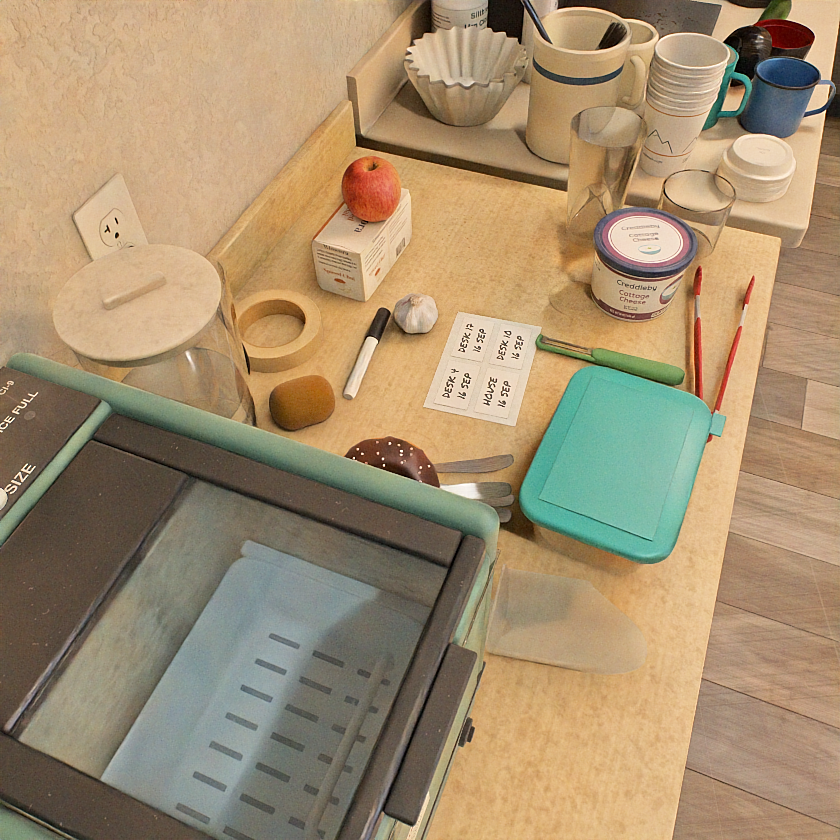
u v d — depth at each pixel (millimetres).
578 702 618
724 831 1362
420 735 337
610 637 651
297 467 426
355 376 822
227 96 824
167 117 744
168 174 770
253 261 938
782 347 2077
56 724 387
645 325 878
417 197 1038
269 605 549
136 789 457
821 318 2141
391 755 329
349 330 885
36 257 641
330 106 1048
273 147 941
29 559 392
